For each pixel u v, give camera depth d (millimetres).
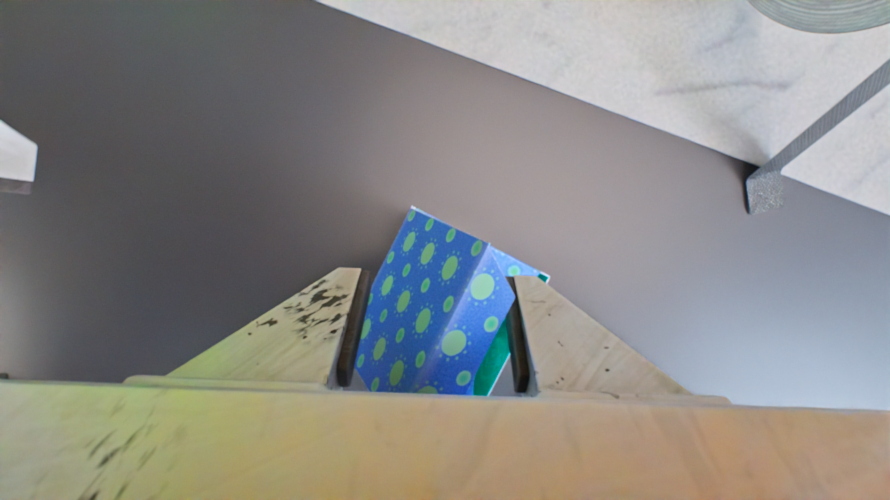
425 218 100
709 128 150
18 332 140
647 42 147
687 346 157
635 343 155
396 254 105
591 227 151
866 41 152
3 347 140
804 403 162
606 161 150
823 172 154
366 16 140
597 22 145
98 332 142
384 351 92
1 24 133
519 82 146
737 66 149
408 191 146
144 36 137
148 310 143
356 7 139
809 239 157
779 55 150
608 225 151
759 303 157
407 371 82
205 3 137
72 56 136
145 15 136
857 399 163
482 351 83
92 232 140
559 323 85
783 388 160
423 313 86
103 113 137
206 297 144
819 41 151
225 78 139
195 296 143
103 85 137
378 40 141
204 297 144
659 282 154
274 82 140
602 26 145
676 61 148
